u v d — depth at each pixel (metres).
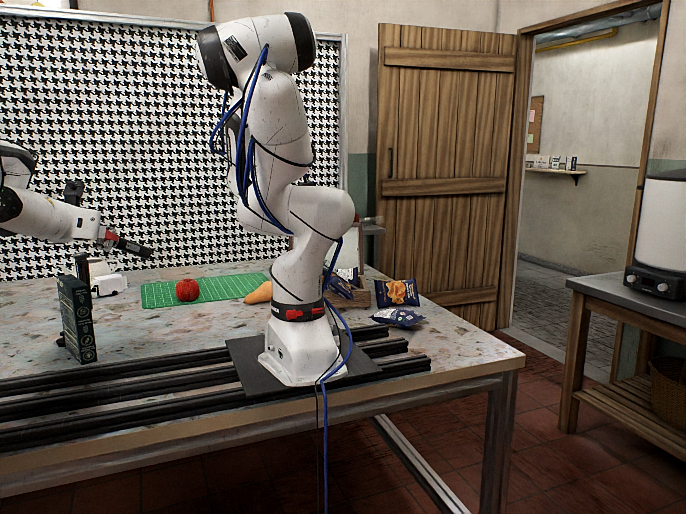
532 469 2.043
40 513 1.790
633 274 1.959
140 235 1.979
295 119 0.874
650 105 2.353
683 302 1.853
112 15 1.755
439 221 3.158
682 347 2.324
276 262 1.061
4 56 1.689
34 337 1.318
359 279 1.731
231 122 1.071
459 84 2.992
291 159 0.913
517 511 1.810
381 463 2.076
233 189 1.217
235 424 0.968
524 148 3.336
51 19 1.716
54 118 1.782
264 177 0.951
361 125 3.073
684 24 2.189
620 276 2.207
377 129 2.889
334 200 0.999
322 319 1.075
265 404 0.989
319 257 1.044
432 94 2.948
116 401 0.990
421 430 2.314
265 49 0.839
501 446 1.276
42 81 1.745
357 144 3.090
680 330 1.764
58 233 1.003
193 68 1.918
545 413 2.463
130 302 1.604
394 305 1.570
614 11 2.543
